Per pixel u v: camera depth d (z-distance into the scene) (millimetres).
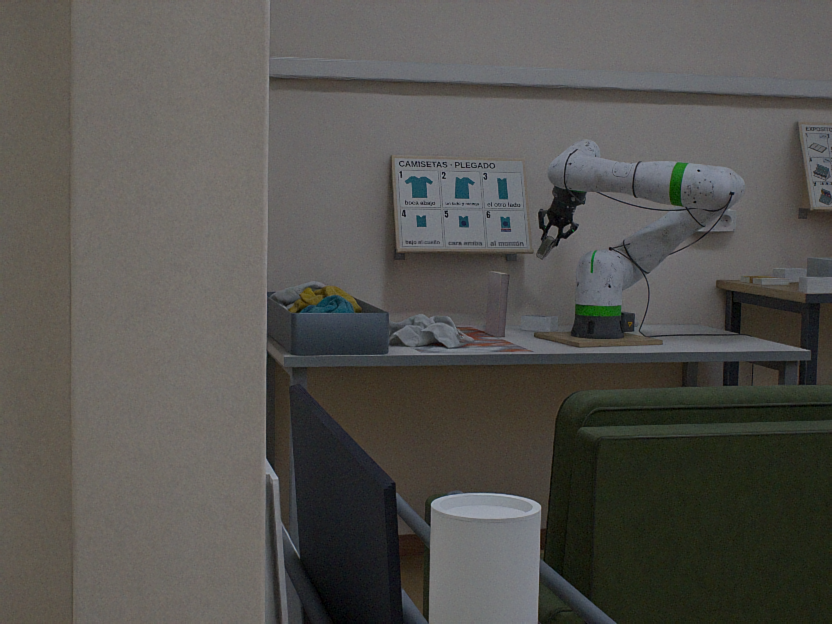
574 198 4061
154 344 823
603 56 4352
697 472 2035
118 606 832
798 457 2072
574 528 2079
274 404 4136
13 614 916
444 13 4219
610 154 4387
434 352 3577
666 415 2119
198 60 814
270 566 1173
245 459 842
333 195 4189
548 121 4328
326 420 1456
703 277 4501
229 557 845
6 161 889
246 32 819
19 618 917
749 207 4517
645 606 2035
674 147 4436
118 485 826
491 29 4258
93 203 807
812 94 4491
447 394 4331
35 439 909
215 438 837
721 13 4433
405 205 4173
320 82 4148
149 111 810
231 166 824
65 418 912
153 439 828
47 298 903
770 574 2079
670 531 2033
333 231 4199
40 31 886
